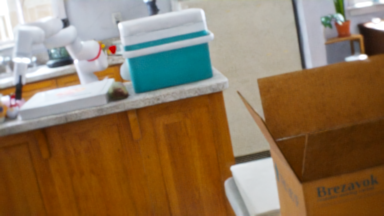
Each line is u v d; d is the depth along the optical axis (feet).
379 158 3.030
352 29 15.396
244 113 12.851
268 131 3.023
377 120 2.753
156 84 7.741
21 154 7.731
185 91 7.425
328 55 15.461
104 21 14.615
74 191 7.933
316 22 12.231
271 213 4.292
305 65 12.888
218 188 8.157
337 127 2.743
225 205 8.228
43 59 14.555
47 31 8.552
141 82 7.701
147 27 7.566
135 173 7.957
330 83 3.953
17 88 7.890
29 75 12.786
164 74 7.731
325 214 3.125
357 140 2.855
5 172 7.750
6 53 14.439
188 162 8.017
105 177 7.924
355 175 3.090
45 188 7.854
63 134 7.742
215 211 8.205
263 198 4.551
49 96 8.034
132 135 7.848
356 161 3.008
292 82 3.945
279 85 3.941
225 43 12.497
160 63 7.691
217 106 7.903
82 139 7.789
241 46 12.549
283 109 3.935
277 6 12.466
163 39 7.630
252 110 3.218
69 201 7.929
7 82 12.603
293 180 3.282
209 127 7.974
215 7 12.319
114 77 12.940
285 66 12.748
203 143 7.987
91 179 7.907
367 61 3.968
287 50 12.683
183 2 12.227
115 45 13.751
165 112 7.838
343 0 14.649
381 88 3.963
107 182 7.941
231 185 5.294
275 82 3.941
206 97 7.862
